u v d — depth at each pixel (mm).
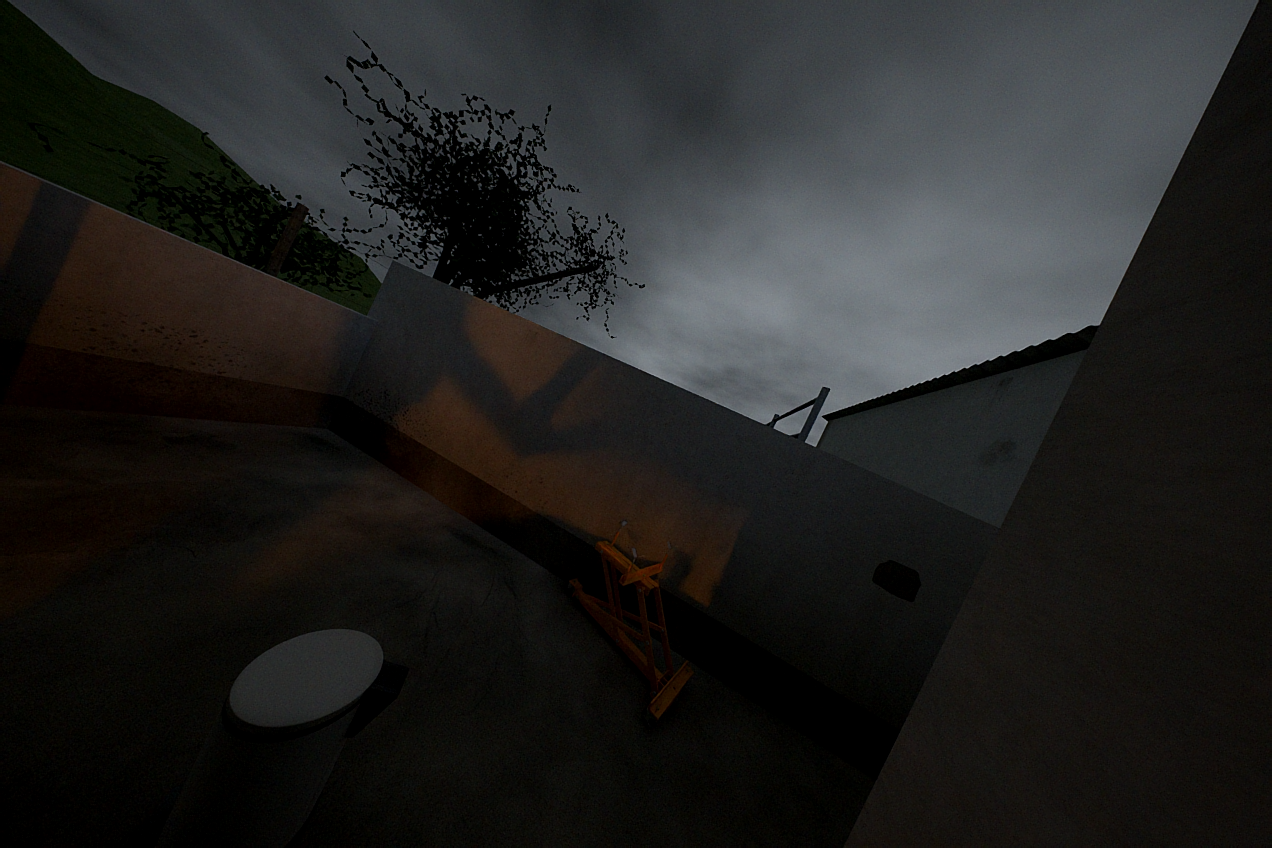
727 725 1652
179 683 878
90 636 885
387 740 967
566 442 2303
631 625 2089
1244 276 297
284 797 646
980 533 1771
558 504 2275
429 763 962
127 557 1112
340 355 2601
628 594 2124
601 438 2253
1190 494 268
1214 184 354
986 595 385
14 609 867
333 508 1834
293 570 1354
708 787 1291
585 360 2328
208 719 840
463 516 2416
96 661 846
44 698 752
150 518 1281
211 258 1817
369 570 1536
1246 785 193
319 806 788
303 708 639
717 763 1415
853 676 1832
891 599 1827
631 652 1742
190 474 1588
